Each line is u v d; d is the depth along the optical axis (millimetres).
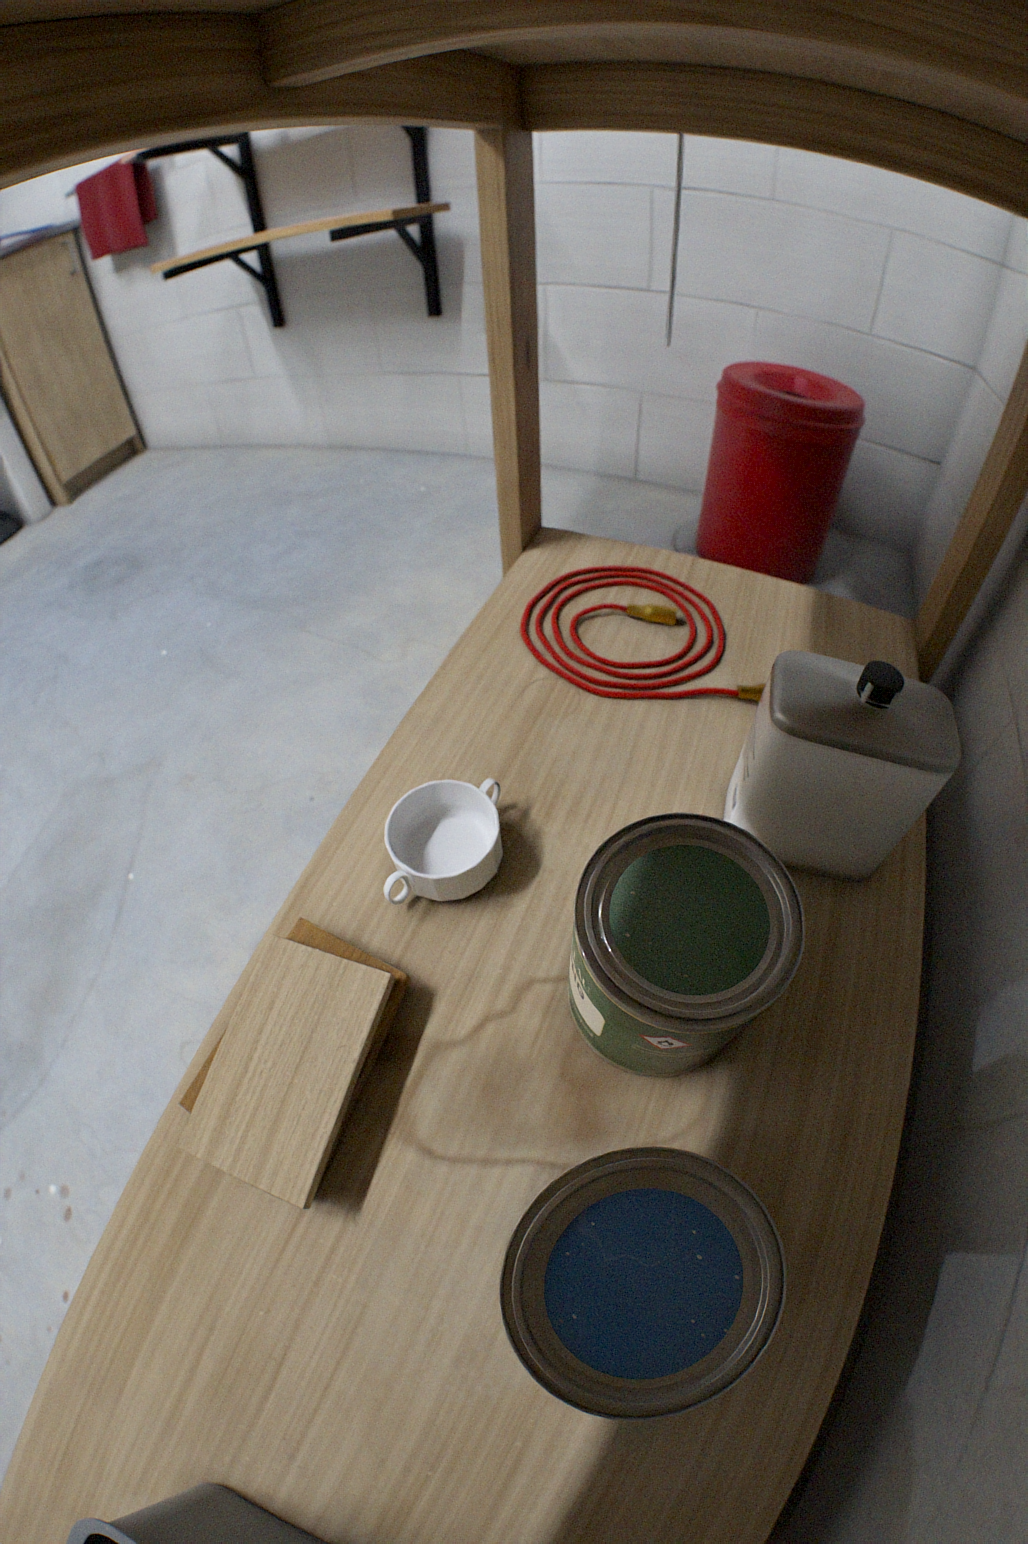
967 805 669
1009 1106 393
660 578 855
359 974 482
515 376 677
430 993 517
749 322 947
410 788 646
